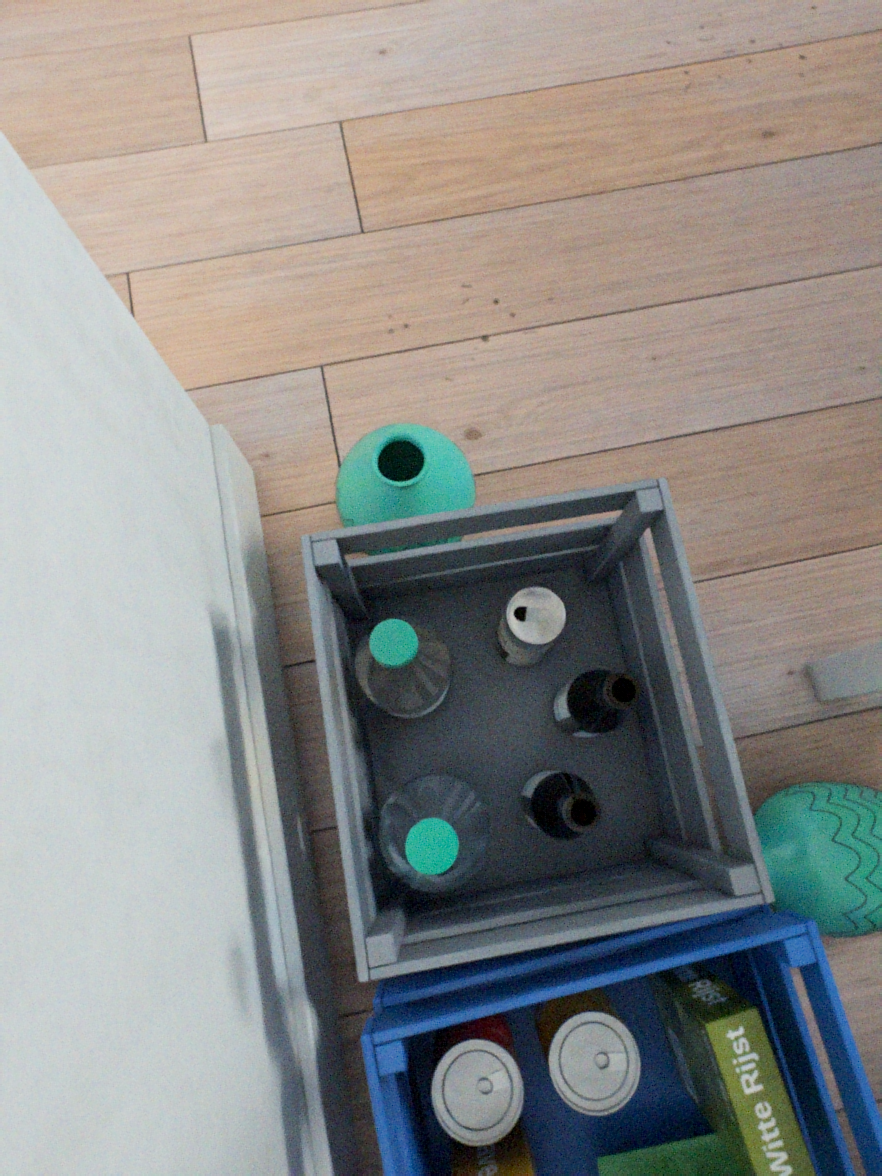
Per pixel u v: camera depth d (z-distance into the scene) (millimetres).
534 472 865
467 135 980
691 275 934
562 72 1008
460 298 920
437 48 1014
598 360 902
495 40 1019
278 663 780
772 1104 539
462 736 780
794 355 909
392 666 503
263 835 636
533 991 524
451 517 586
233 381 887
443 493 669
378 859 680
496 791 767
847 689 742
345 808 531
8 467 334
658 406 889
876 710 805
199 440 691
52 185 949
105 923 338
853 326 920
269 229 939
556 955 602
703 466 871
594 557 767
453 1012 519
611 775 773
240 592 699
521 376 895
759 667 814
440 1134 691
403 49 1012
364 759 702
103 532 426
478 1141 596
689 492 863
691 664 590
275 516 846
